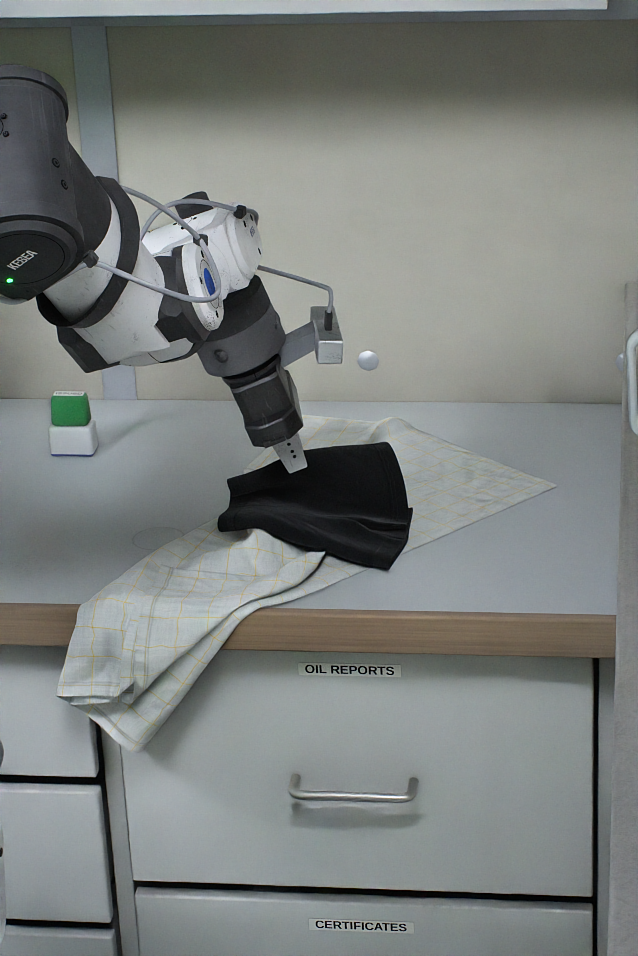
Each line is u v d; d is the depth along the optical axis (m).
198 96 2.607
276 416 2.300
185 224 1.984
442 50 2.550
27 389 2.785
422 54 2.555
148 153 2.642
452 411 2.693
